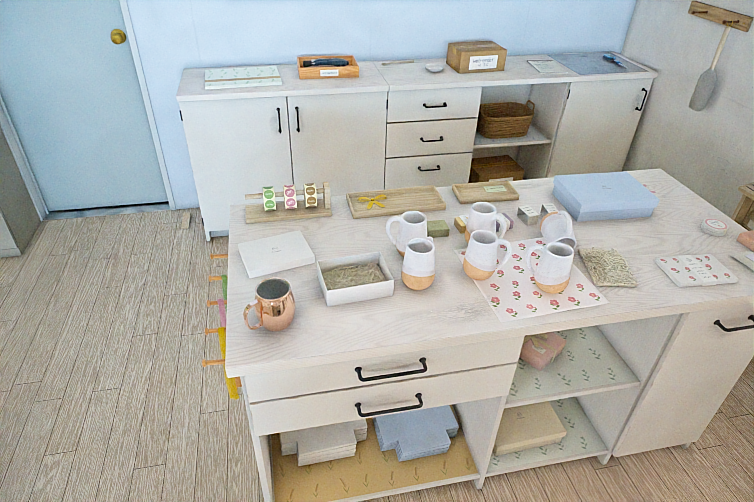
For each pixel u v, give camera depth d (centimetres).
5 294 248.9
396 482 166.9
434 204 162.1
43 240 285.4
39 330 230.1
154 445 185.5
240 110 247.1
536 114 310.9
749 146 236.7
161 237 290.1
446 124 273.7
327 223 156.1
